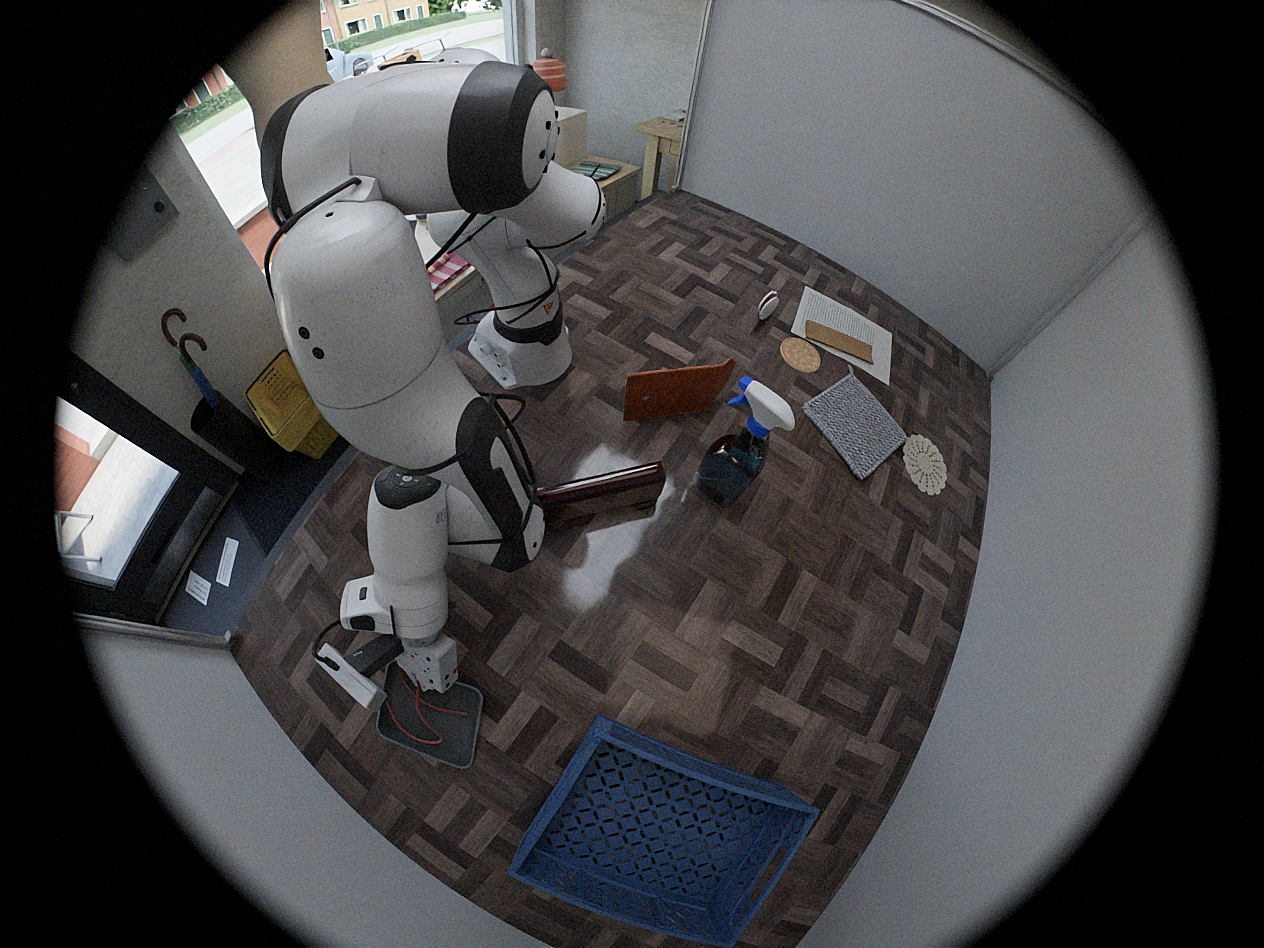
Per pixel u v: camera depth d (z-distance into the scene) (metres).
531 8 1.080
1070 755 0.219
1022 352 0.772
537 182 0.215
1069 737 0.237
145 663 0.239
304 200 0.147
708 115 0.851
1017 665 0.406
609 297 0.858
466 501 0.415
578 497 0.560
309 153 0.130
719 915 0.328
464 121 0.138
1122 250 0.378
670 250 0.956
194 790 0.178
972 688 0.477
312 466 1.398
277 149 0.122
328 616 0.523
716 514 0.666
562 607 0.583
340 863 0.261
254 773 0.283
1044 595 0.424
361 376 0.192
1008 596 0.516
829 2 0.416
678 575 0.619
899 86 0.507
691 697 0.540
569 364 0.766
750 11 0.520
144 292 0.569
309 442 1.304
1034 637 0.402
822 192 0.877
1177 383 0.240
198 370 0.804
